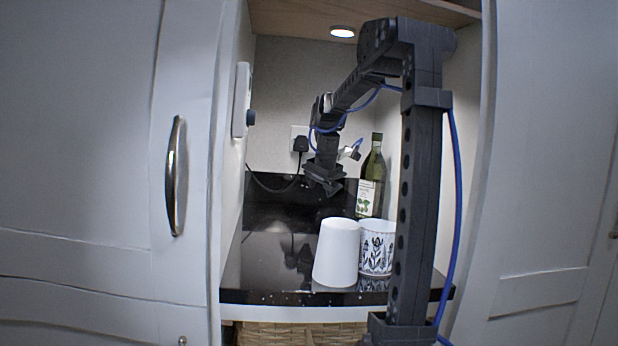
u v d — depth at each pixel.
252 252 0.625
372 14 0.561
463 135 0.550
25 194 0.419
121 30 0.406
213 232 0.478
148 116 0.430
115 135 0.428
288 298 0.487
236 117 0.526
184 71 0.421
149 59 0.418
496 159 0.495
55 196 0.427
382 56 0.378
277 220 0.854
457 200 0.283
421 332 0.280
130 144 0.433
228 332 0.647
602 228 0.561
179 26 0.410
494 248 0.521
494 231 0.516
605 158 0.543
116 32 0.405
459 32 0.556
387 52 0.333
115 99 0.420
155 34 0.414
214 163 0.464
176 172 0.440
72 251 0.436
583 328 0.602
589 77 0.508
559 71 0.497
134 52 0.414
